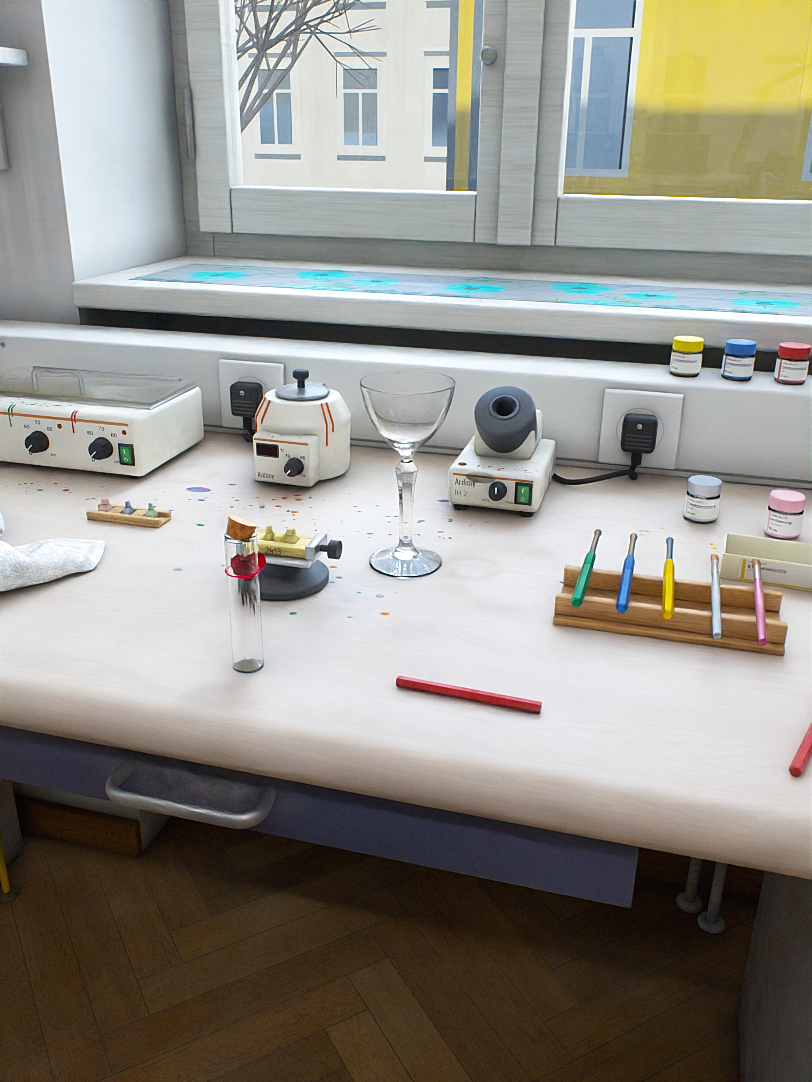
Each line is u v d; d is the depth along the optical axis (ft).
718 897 4.986
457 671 2.229
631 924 5.075
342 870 5.426
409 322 3.894
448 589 2.628
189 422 3.661
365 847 2.233
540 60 4.294
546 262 4.726
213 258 5.068
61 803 5.589
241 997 4.623
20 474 3.464
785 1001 3.436
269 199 4.909
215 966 4.793
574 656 2.299
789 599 2.592
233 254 5.154
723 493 3.353
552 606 2.540
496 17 4.312
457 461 3.173
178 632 2.389
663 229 4.453
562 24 4.251
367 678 2.197
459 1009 4.573
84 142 4.246
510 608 2.527
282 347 3.876
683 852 1.838
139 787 2.362
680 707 2.098
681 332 3.620
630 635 2.398
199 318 4.917
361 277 4.446
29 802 5.590
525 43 4.278
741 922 5.095
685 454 3.463
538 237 4.617
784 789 1.839
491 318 3.797
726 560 2.684
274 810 2.268
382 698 2.120
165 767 2.313
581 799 1.854
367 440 3.780
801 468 3.370
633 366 3.623
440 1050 4.367
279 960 4.832
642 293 4.083
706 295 4.052
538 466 3.132
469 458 3.202
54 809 5.543
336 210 4.836
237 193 4.943
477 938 4.977
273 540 2.627
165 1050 4.353
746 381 3.421
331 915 5.113
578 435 3.545
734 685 2.184
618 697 2.133
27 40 3.945
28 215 4.240
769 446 3.372
